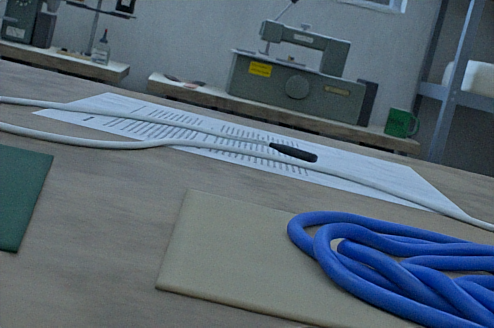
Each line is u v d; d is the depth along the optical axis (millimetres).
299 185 627
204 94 3019
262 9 3573
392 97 3658
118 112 760
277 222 463
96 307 267
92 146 564
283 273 360
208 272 331
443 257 441
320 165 779
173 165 576
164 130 752
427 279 357
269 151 789
